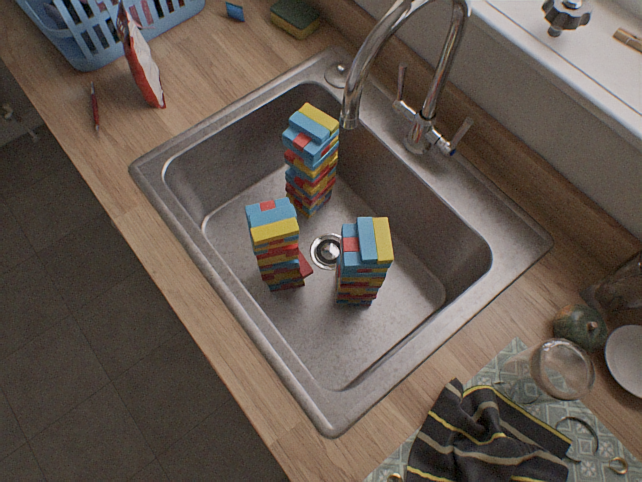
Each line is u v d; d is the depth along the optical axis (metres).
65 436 1.451
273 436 0.629
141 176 0.798
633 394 0.633
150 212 0.772
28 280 1.667
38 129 1.951
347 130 0.913
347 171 1.016
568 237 0.759
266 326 0.690
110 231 1.752
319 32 0.953
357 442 0.627
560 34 0.612
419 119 0.757
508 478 0.573
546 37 0.616
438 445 0.604
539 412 0.644
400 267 0.970
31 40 0.937
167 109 0.865
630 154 0.606
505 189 0.797
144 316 1.615
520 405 0.644
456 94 0.782
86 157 0.818
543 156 0.729
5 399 1.496
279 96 0.886
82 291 1.651
